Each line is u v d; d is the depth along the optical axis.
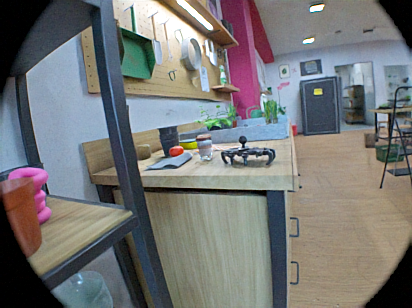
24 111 0.456
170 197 0.606
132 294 0.757
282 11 3.389
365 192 1.968
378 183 2.106
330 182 2.398
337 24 4.091
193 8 1.300
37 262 0.195
